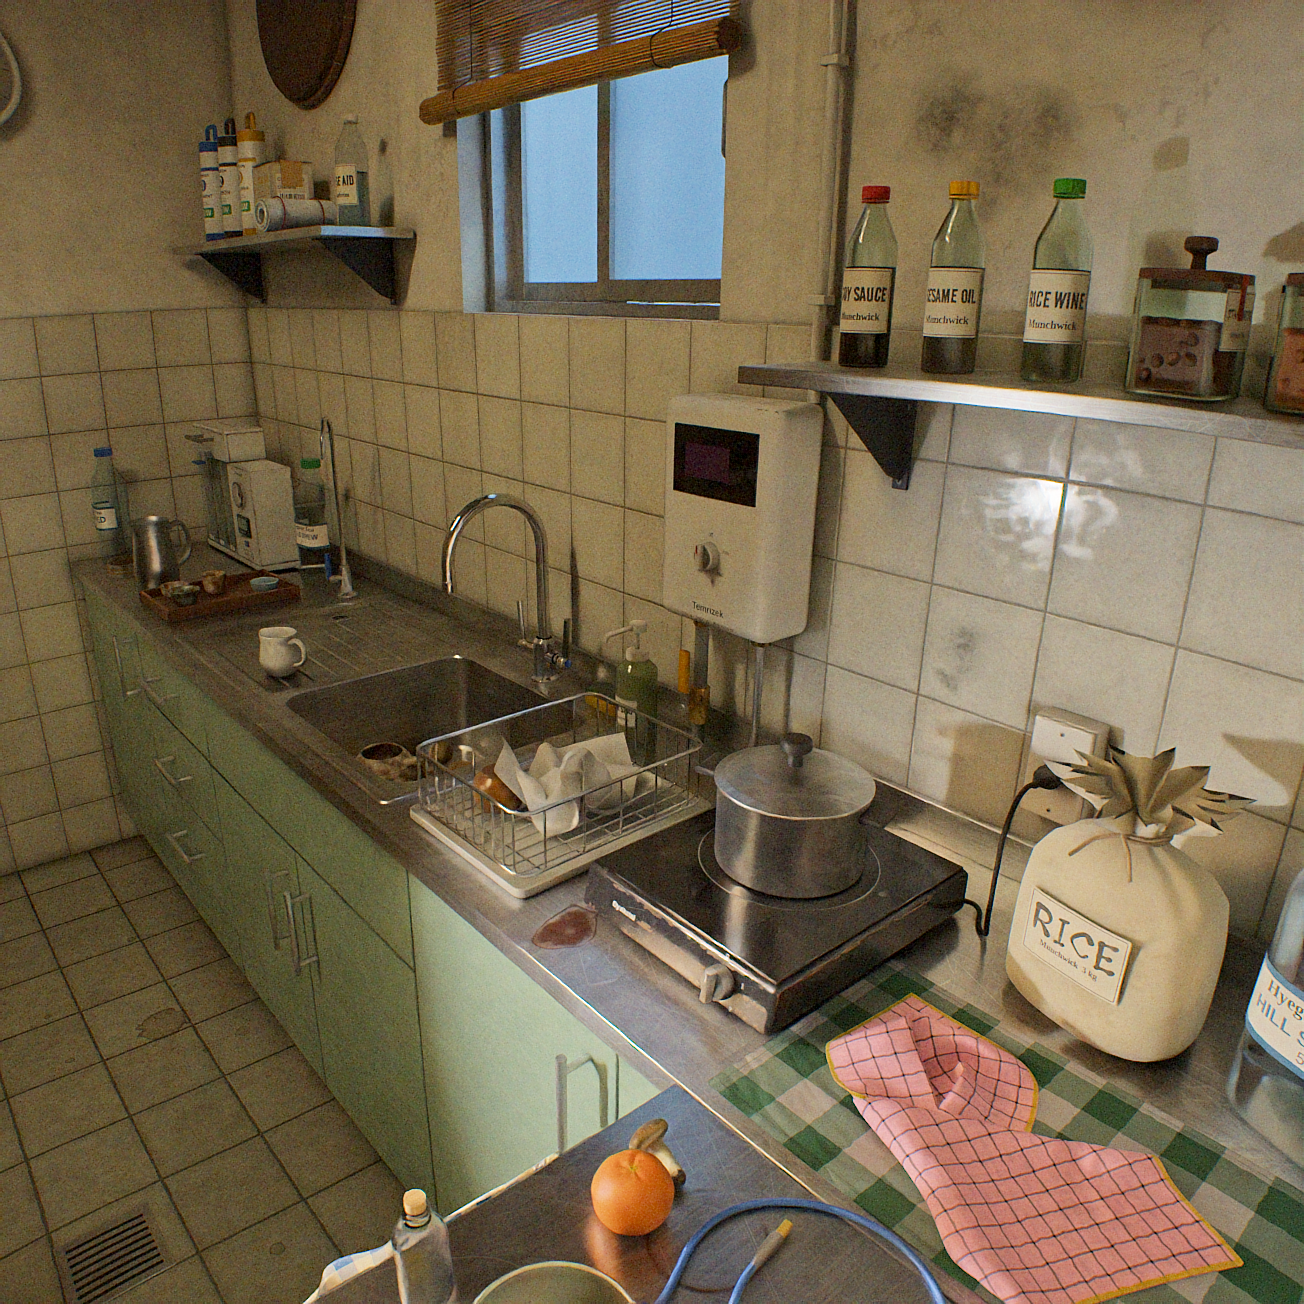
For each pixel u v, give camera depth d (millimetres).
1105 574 1055
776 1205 768
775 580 1310
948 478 1176
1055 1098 873
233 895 2098
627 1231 727
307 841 1631
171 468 2718
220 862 2121
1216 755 1004
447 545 1609
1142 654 1043
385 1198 1760
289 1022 1984
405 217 1994
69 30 2264
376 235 1919
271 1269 1606
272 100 2353
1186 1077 892
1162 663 1028
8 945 2413
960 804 1267
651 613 1660
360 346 2249
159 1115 1920
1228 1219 744
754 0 1231
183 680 2018
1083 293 911
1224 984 1018
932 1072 906
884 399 1155
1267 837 978
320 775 1460
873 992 1014
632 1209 722
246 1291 1563
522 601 1833
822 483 1321
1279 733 948
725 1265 720
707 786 1437
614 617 1742
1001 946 1089
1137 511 1013
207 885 2274
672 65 1318
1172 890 861
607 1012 983
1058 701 1131
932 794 1297
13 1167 1776
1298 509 891
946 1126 821
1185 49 877
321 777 1454
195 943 2457
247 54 2413
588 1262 722
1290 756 944
